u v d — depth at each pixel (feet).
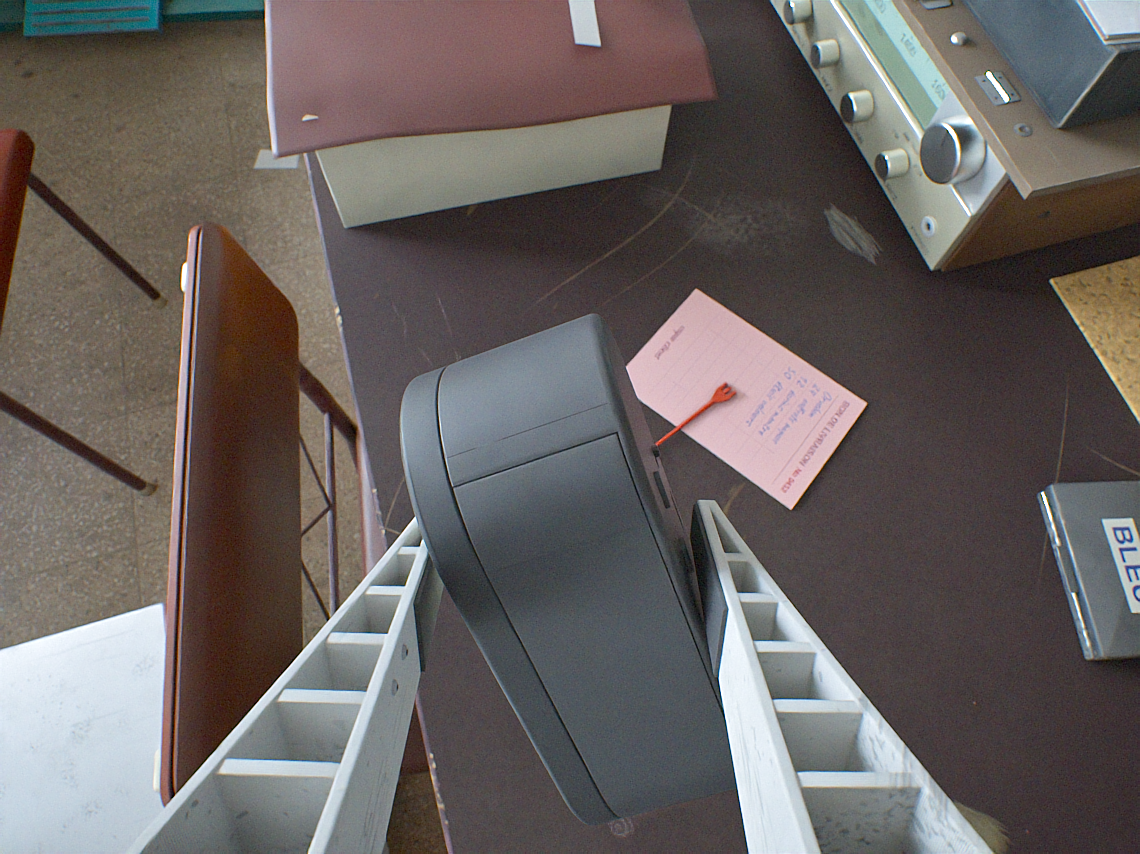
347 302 1.836
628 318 1.834
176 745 1.373
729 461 1.683
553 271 1.885
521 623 0.502
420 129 1.599
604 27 1.698
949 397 1.768
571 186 1.994
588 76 1.650
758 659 0.407
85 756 1.657
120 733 1.678
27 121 5.307
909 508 1.655
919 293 1.884
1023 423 1.745
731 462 1.682
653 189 1.997
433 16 1.703
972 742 1.463
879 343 1.823
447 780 1.417
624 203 1.976
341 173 1.756
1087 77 1.372
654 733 0.546
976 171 1.610
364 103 1.596
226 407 1.707
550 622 0.501
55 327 4.630
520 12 1.714
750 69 2.186
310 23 1.688
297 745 0.388
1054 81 1.445
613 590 0.491
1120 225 1.920
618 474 0.461
